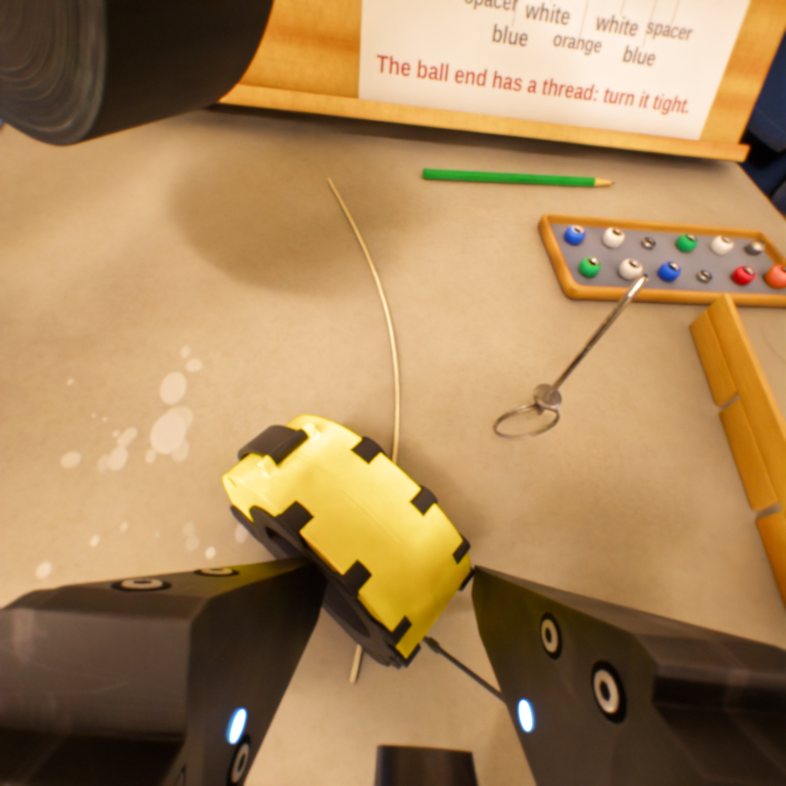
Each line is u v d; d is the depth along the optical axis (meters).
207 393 0.209
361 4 0.304
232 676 0.074
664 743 0.056
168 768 0.056
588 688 0.074
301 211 0.288
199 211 0.273
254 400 0.211
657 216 0.353
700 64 0.356
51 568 0.162
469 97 0.342
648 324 0.283
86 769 0.055
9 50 0.104
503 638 0.108
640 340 0.274
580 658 0.077
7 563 0.160
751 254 0.333
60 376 0.202
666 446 0.234
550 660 0.086
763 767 0.051
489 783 0.149
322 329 0.240
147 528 0.174
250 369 0.219
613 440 0.231
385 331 0.246
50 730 0.060
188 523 0.177
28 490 0.174
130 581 0.068
